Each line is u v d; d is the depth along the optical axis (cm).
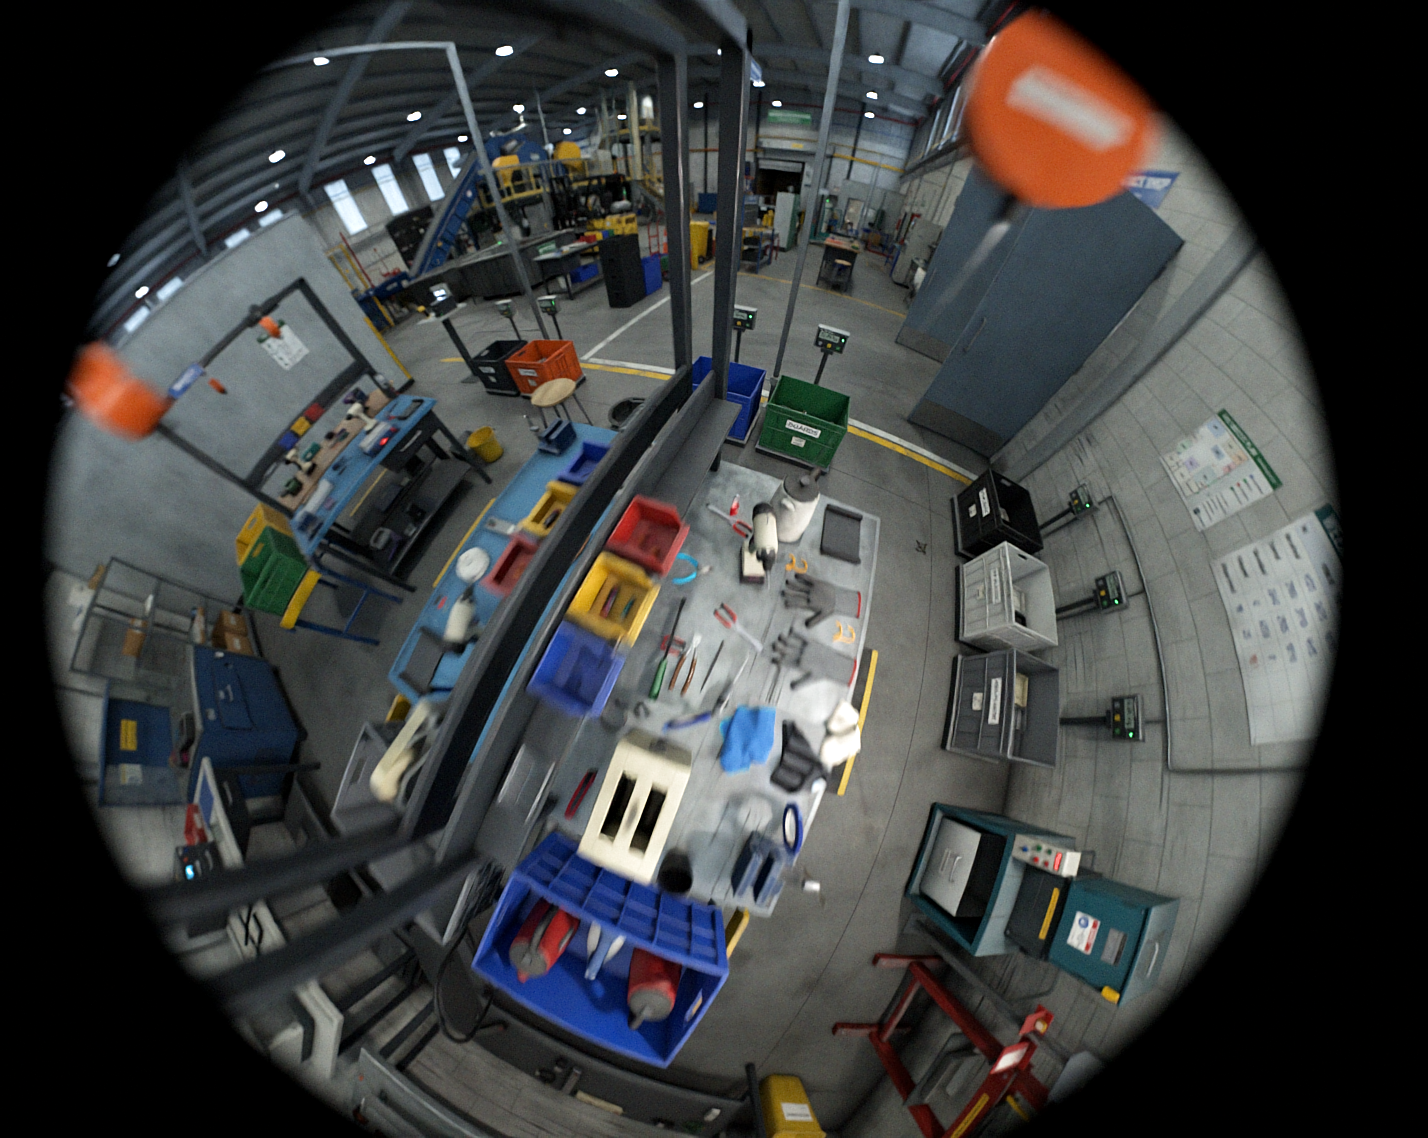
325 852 13.3
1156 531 61.1
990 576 141.5
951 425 228.4
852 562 84.0
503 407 270.4
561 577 52.1
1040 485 159.2
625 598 49.1
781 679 71.9
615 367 290.9
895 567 180.8
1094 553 102.7
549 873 46.2
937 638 158.0
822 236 718.2
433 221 516.8
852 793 123.5
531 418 256.8
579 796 59.0
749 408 192.9
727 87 15.1
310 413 98.1
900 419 252.5
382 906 13.0
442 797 32.3
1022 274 94.8
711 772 62.4
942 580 175.4
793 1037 53.6
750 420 220.5
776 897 47.2
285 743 100.3
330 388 104.4
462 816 27.6
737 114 18.5
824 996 67.0
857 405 259.1
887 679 149.6
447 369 338.2
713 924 46.7
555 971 36.2
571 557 53.4
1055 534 138.3
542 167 591.6
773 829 55.4
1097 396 98.2
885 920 86.6
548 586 49.0
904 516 199.2
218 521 125.2
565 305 412.2
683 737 66.2
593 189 773.7
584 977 37.5
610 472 55.3
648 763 48.7
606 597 49.2
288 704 128.4
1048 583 121.9
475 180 488.7
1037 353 129.5
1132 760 45.9
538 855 49.7
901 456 227.9
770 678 72.1
